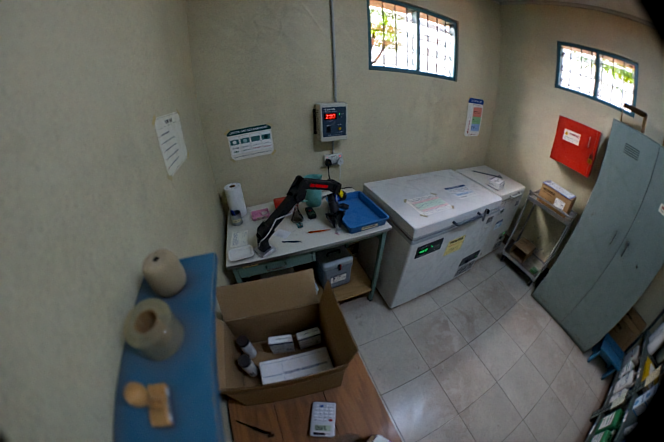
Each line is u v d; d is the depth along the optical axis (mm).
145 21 401
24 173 111
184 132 859
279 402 548
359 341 1429
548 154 1365
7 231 81
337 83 1348
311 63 1233
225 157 1387
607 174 622
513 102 1598
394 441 403
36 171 132
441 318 1488
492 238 1821
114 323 241
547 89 1152
